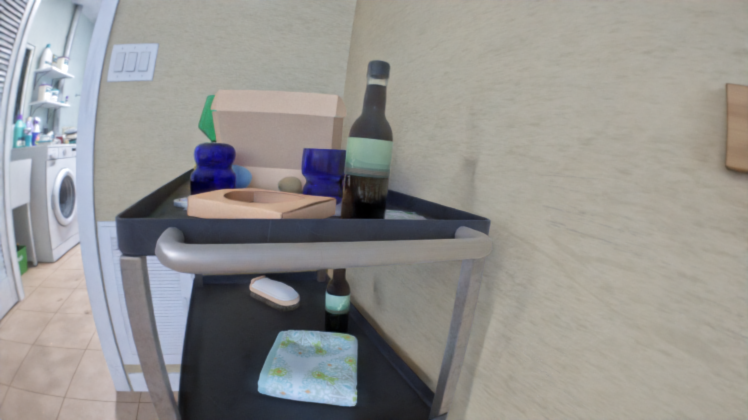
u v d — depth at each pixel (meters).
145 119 0.797
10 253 0.993
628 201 0.300
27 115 1.606
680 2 0.193
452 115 0.577
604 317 0.323
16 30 0.618
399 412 0.527
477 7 0.494
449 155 0.589
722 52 0.167
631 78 0.278
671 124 0.244
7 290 0.924
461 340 0.461
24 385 0.590
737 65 0.155
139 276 0.241
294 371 0.540
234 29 0.856
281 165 0.686
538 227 0.417
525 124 0.430
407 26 0.708
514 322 0.451
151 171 0.846
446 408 0.493
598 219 0.336
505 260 0.472
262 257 0.227
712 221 0.209
